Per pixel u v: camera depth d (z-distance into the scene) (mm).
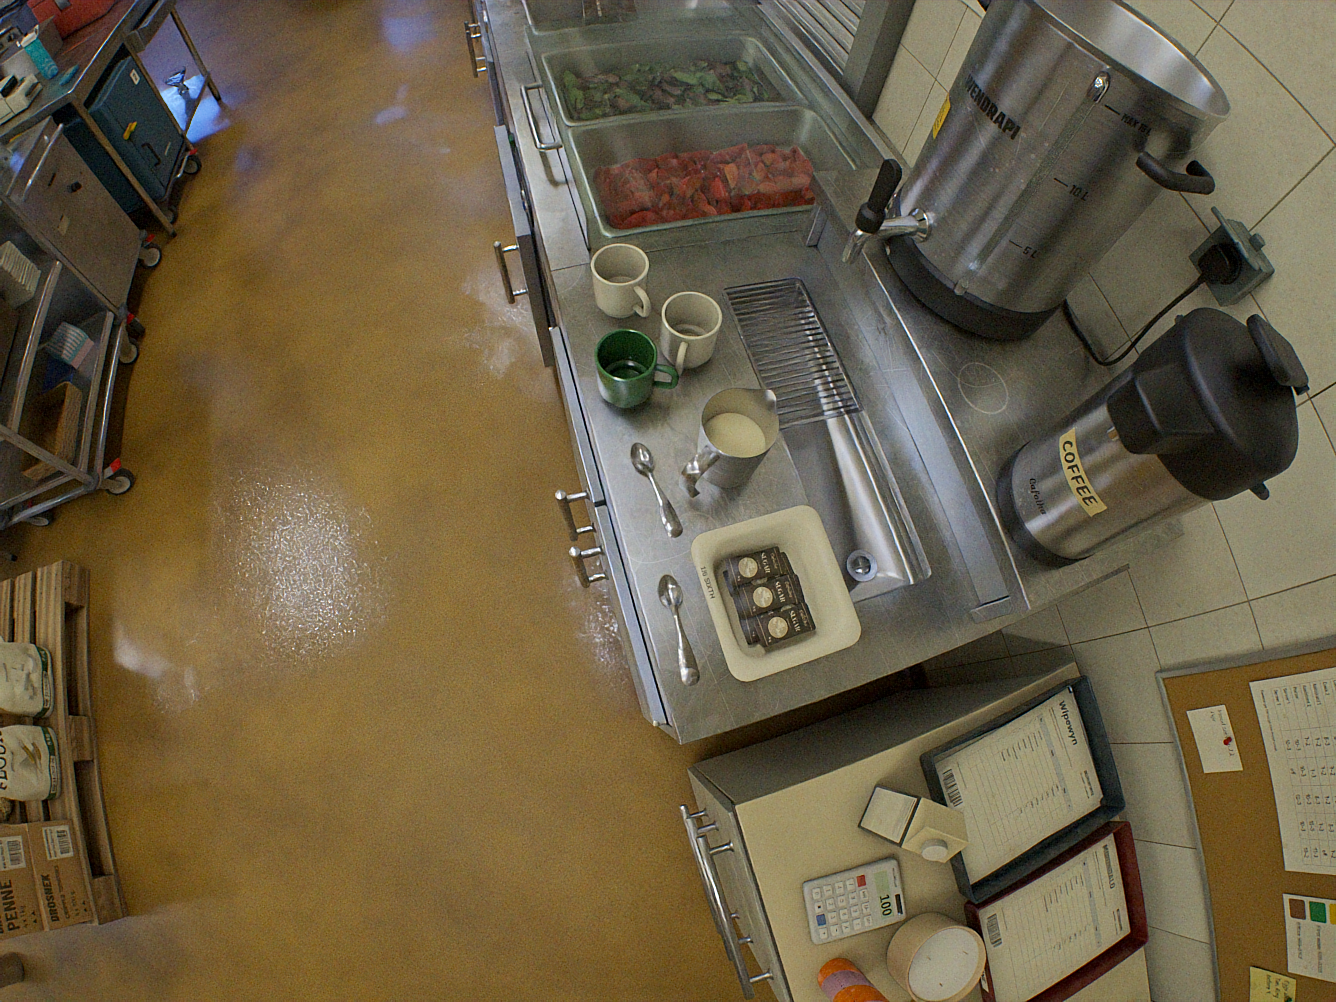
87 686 1371
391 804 1387
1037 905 702
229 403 1749
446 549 1628
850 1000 576
